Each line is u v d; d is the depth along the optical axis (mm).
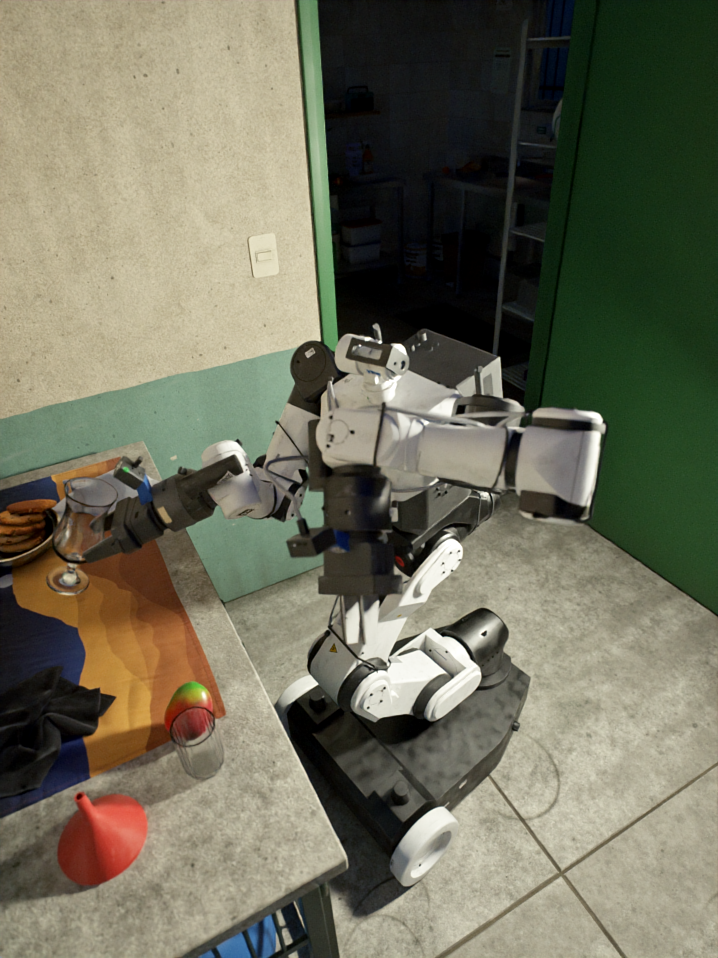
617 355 2242
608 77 1928
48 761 954
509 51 4567
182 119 1512
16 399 1653
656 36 1761
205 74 1487
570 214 2222
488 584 2406
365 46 4777
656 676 2031
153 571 1312
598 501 2563
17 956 754
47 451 1762
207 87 1503
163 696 1054
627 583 2382
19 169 1407
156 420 1873
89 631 1181
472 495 1347
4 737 958
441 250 5592
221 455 1006
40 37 1310
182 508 989
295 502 721
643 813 1676
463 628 1769
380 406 743
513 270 4609
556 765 1795
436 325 4616
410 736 1703
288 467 1268
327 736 1688
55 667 1097
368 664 1363
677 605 2280
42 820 890
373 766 1612
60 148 1424
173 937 765
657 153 1871
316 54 1570
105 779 938
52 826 882
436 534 1346
